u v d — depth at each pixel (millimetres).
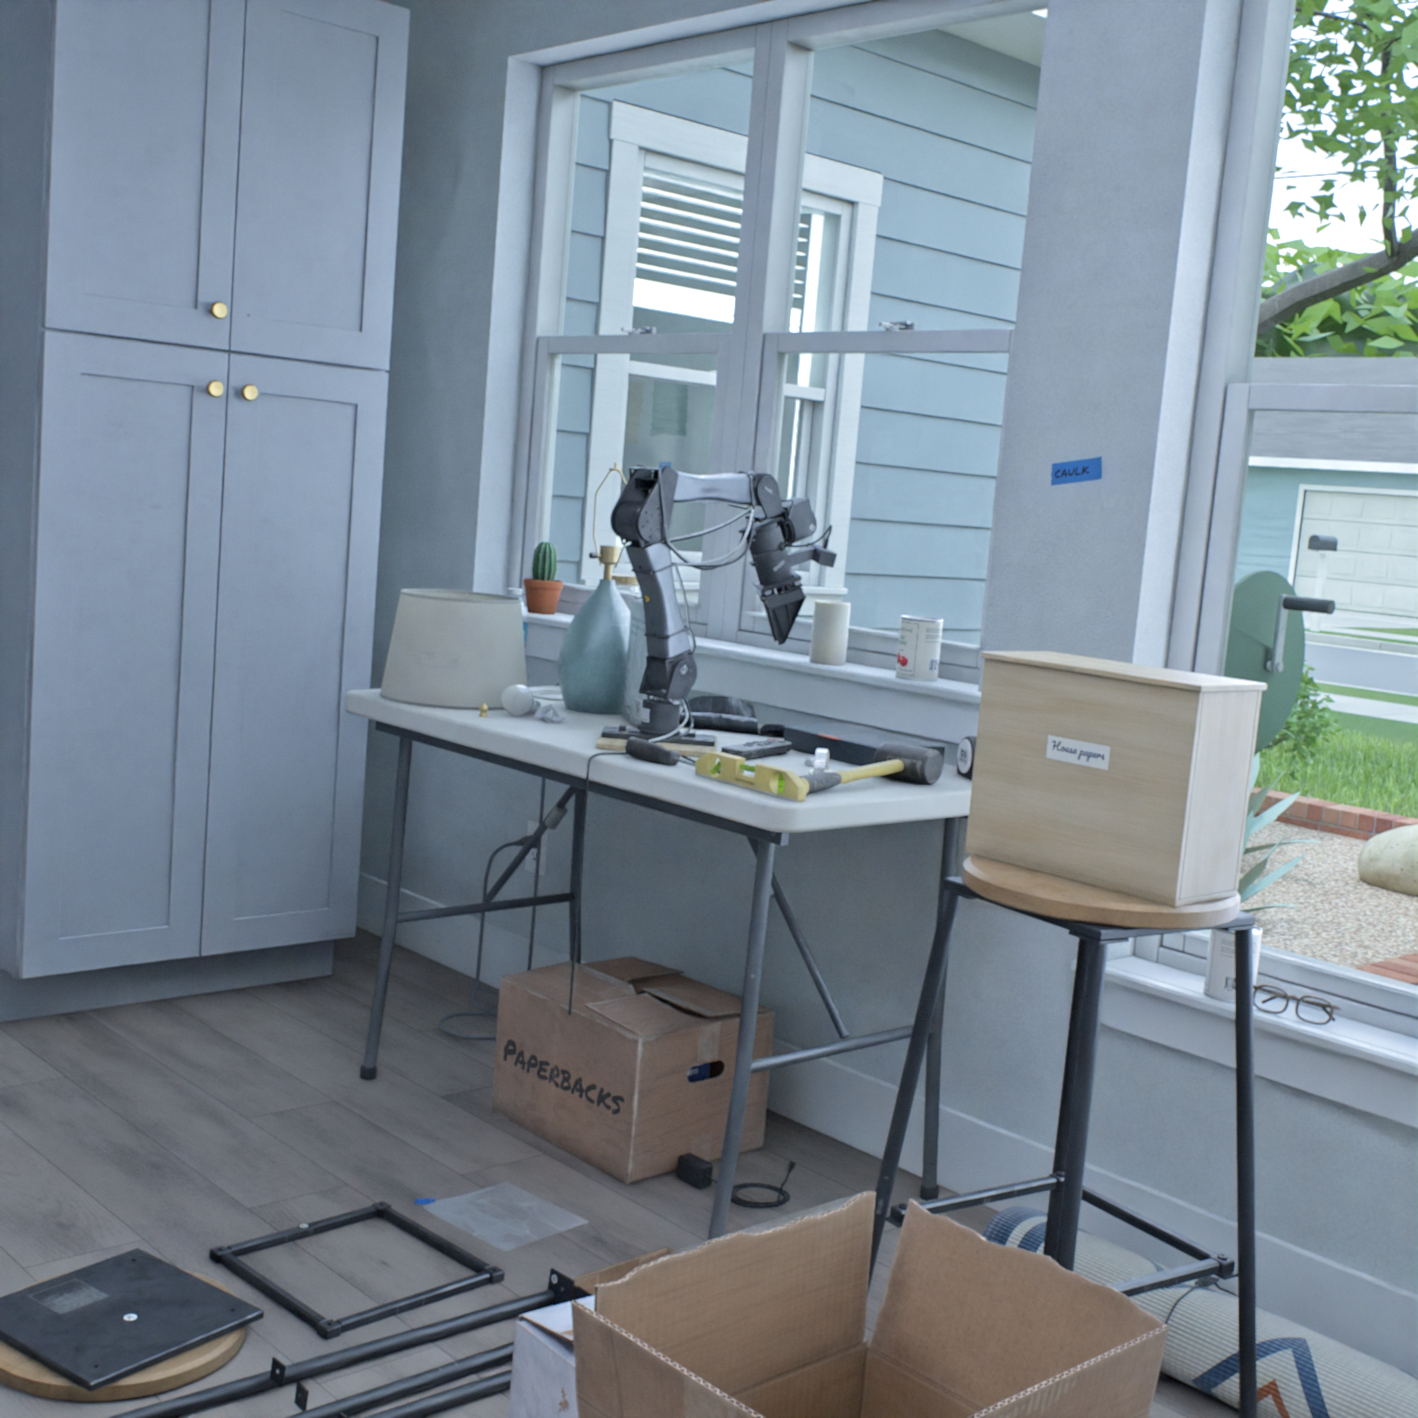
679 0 3516
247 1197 2787
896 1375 1397
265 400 3611
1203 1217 2684
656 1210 2867
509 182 3989
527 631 3522
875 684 3132
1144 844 2045
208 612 3587
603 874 3755
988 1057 3001
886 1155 2254
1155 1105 2759
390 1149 3031
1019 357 2920
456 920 4141
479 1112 3242
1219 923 2055
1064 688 2123
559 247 4052
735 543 3569
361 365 3743
